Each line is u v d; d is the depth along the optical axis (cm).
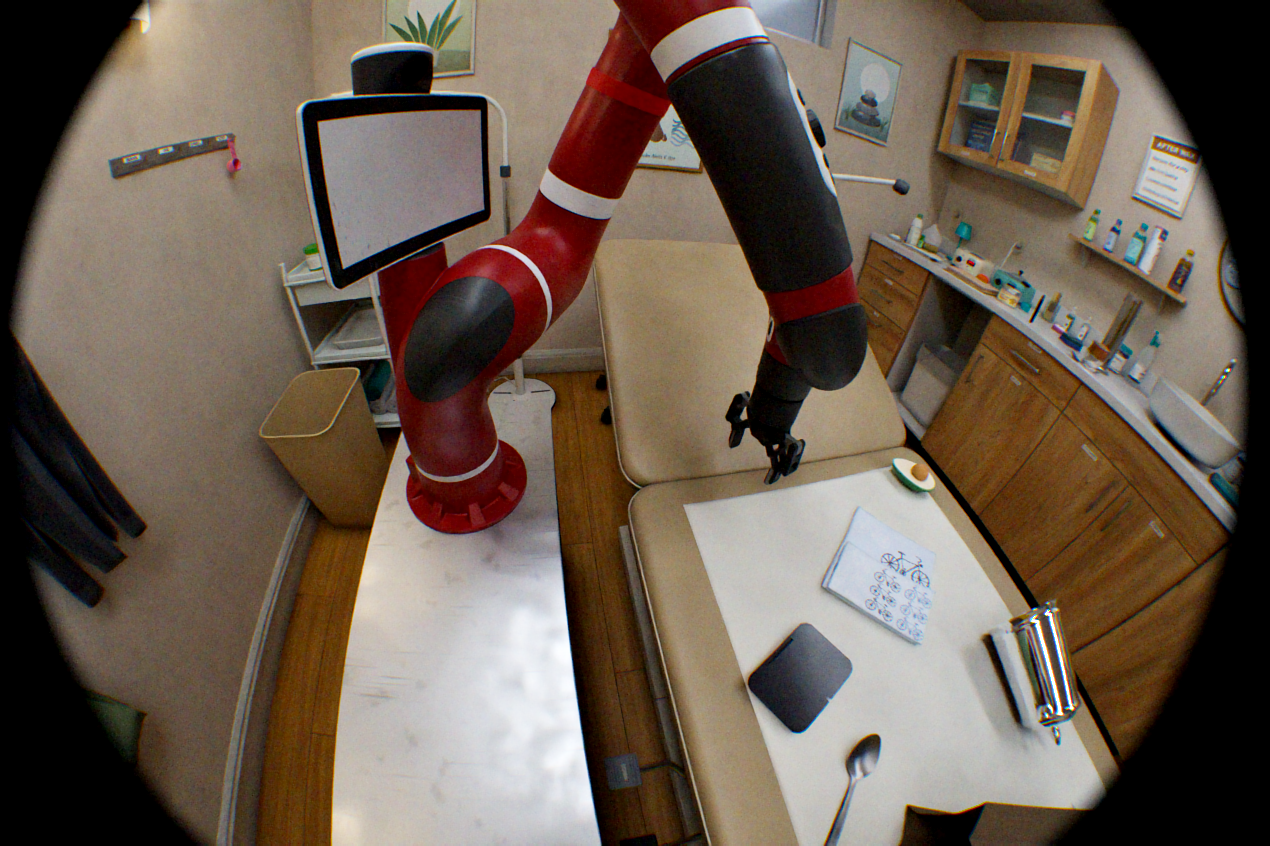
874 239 180.5
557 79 120.0
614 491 146.5
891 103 136.5
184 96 41.0
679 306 84.4
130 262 39.5
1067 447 87.4
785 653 41.1
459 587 47.2
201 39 38.0
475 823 24.2
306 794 48.5
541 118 128.9
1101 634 60.1
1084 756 19.0
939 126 144.5
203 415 66.2
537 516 58.1
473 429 47.9
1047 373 95.8
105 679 21.2
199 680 44.2
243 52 54.1
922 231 186.7
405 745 29.5
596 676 92.5
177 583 48.0
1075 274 104.2
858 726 33.3
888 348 183.5
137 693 26.7
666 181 154.2
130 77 24.5
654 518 59.2
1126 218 72.3
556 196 44.0
